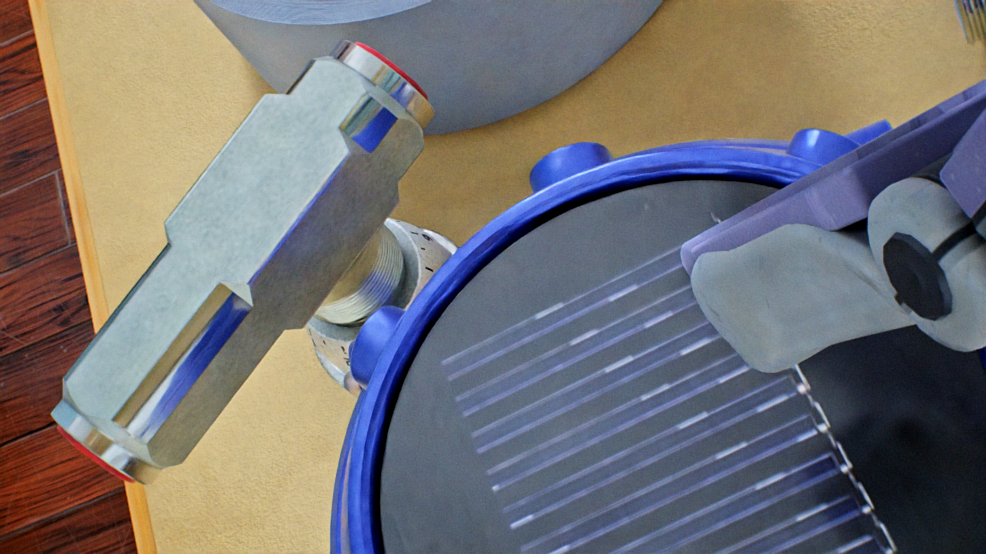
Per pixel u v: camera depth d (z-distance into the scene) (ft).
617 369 0.609
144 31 1.272
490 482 0.609
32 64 4.543
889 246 0.375
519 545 0.597
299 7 1.044
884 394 0.575
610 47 1.125
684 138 1.097
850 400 0.578
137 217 1.212
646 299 0.616
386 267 0.954
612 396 0.606
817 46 1.091
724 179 0.627
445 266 0.640
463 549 0.603
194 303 0.870
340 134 0.876
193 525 1.107
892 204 0.370
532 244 0.638
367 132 0.880
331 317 0.963
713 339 0.602
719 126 1.093
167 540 1.109
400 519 0.614
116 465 0.871
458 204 1.132
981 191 0.343
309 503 1.086
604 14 1.097
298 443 1.105
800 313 0.444
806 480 0.573
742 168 0.618
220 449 1.121
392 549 0.611
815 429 0.578
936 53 1.064
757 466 0.580
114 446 0.869
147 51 1.265
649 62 1.126
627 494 0.591
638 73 1.126
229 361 0.884
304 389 1.118
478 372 0.626
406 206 1.145
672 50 1.124
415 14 1.024
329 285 0.916
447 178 1.143
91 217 1.225
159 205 1.210
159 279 0.882
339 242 0.903
